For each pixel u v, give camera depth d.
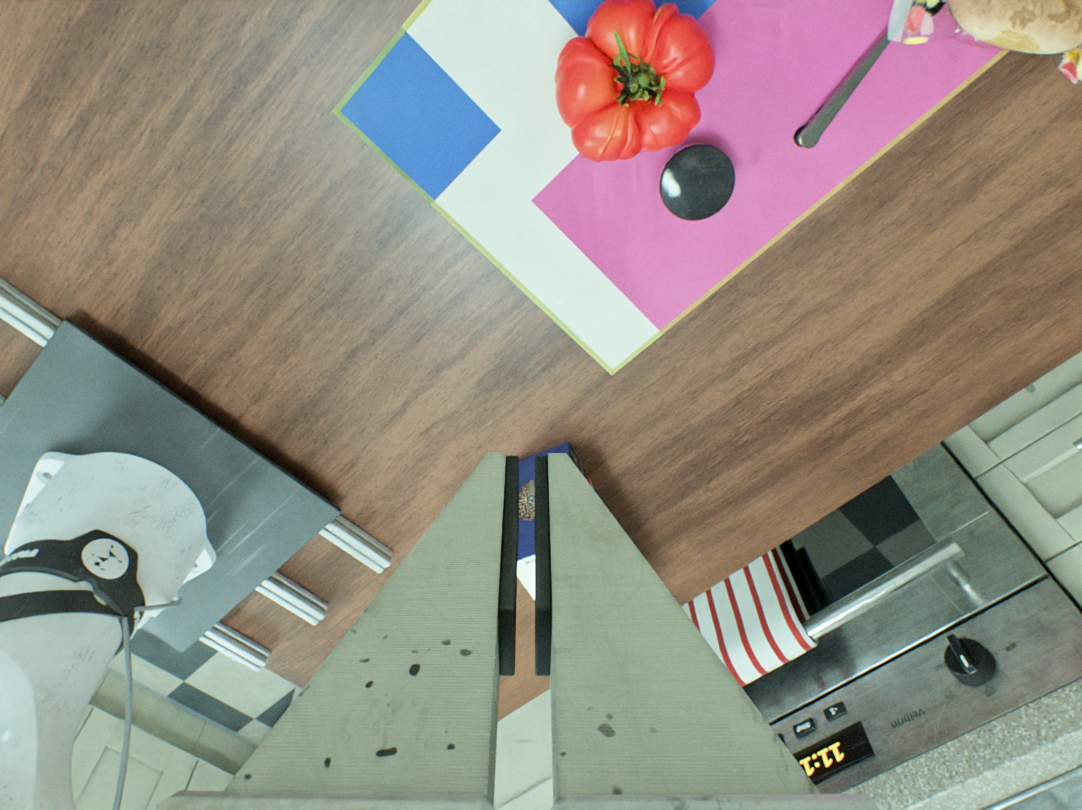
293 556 0.779
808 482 0.726
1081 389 0.843
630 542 0.096
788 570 0.924
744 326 0.636
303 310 0.629
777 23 0.512
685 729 0.072
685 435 0.696
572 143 0.555
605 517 0.101
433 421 0.688
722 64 0.526
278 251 0.601
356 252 0.601
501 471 0.110
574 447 0.704
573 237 0.594
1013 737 0.636
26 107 0.541
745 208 0.581
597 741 0.071
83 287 0.617
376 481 0.726
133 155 0.560
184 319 0.633
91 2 0.505
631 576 0.091
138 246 0.598
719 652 0.866
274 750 0.070
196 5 0.506
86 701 0.550
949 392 0.671
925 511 0.866
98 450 0.674
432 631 0.083
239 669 1.936
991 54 0.521
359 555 0.750
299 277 0.613
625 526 0.756
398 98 0.538
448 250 0.601
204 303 0.625
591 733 0.072
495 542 0.096
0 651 0.504
